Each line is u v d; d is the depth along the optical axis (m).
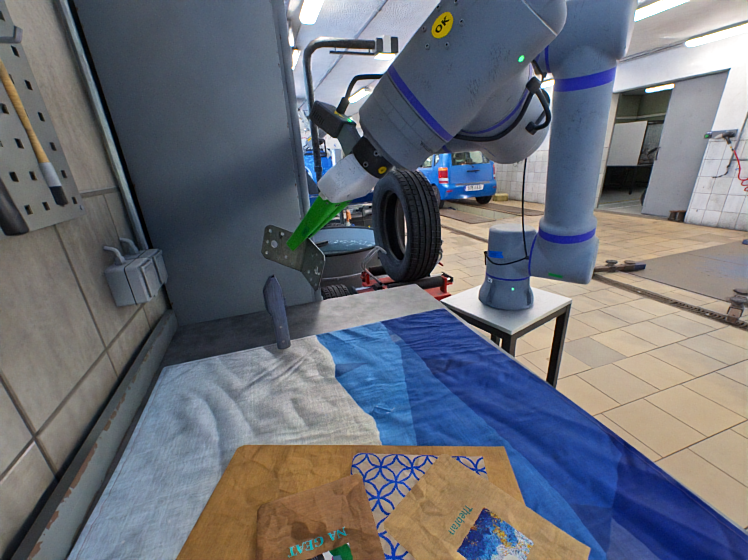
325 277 2.300
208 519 0.381
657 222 5.592
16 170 0.397
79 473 0.395
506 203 8.470
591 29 0.699
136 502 0.408
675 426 1.572
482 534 0.350
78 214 0.509
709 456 1.418
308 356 0.689
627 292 3.011
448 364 0.640
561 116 0.823
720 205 4.976
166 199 0.795
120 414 0.504
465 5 0.279
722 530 0.350
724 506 1.225
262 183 0.854
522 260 1.106
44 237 0.458
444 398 0.552
